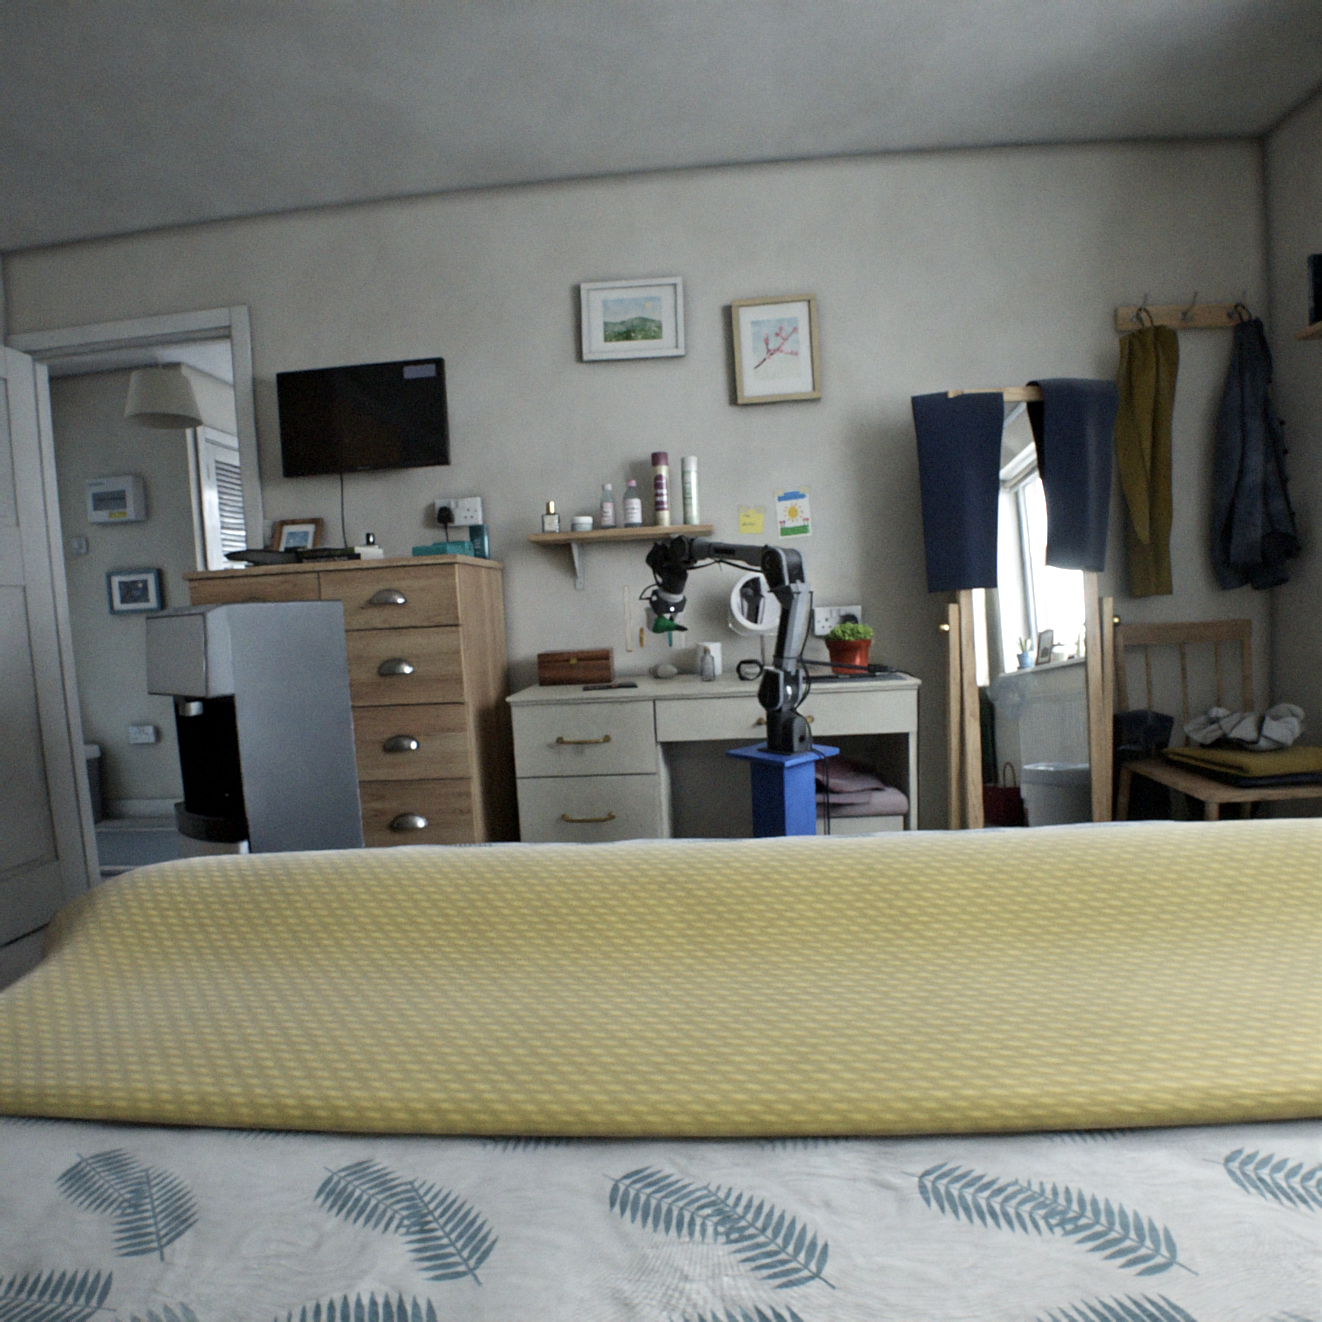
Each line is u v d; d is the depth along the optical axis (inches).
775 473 91.88
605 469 93.28
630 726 78.20
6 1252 15.12
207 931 28.43
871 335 89.63
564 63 70.05
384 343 93.81
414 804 80.20
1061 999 22.08
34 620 96.79
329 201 91.54
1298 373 82.18
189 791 68.83
